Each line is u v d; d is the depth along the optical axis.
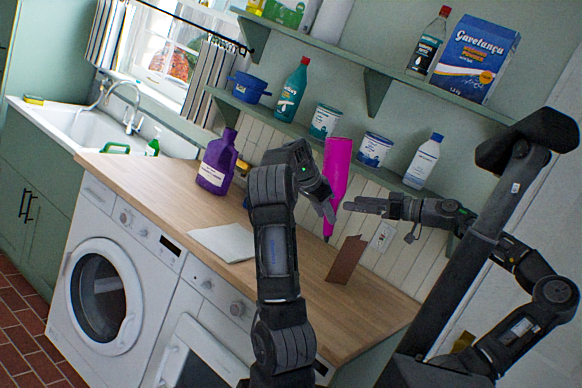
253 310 1.608
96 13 2.806
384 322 1.678
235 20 2.534
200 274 1.739
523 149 0.754
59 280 2.296
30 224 2.591
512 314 1.082
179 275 1.817
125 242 1.979
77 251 2.104
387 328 1.645
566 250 1.655
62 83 2.927
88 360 2.215
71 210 2.357
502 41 1.500
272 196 0.938
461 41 1.565
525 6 1.647
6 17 2.599
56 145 2.382
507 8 1.680
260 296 0.953
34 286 2.752
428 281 1.931
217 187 2.183
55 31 2.729
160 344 1.909
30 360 2.263
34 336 2.412
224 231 1.847
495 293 1.800
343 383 1.511
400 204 1.312
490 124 1.754
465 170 1.821
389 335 1.677
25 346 2.328
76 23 2.794
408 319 1.781
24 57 2.679
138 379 2.011
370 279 1.988
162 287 1.872
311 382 0.995
